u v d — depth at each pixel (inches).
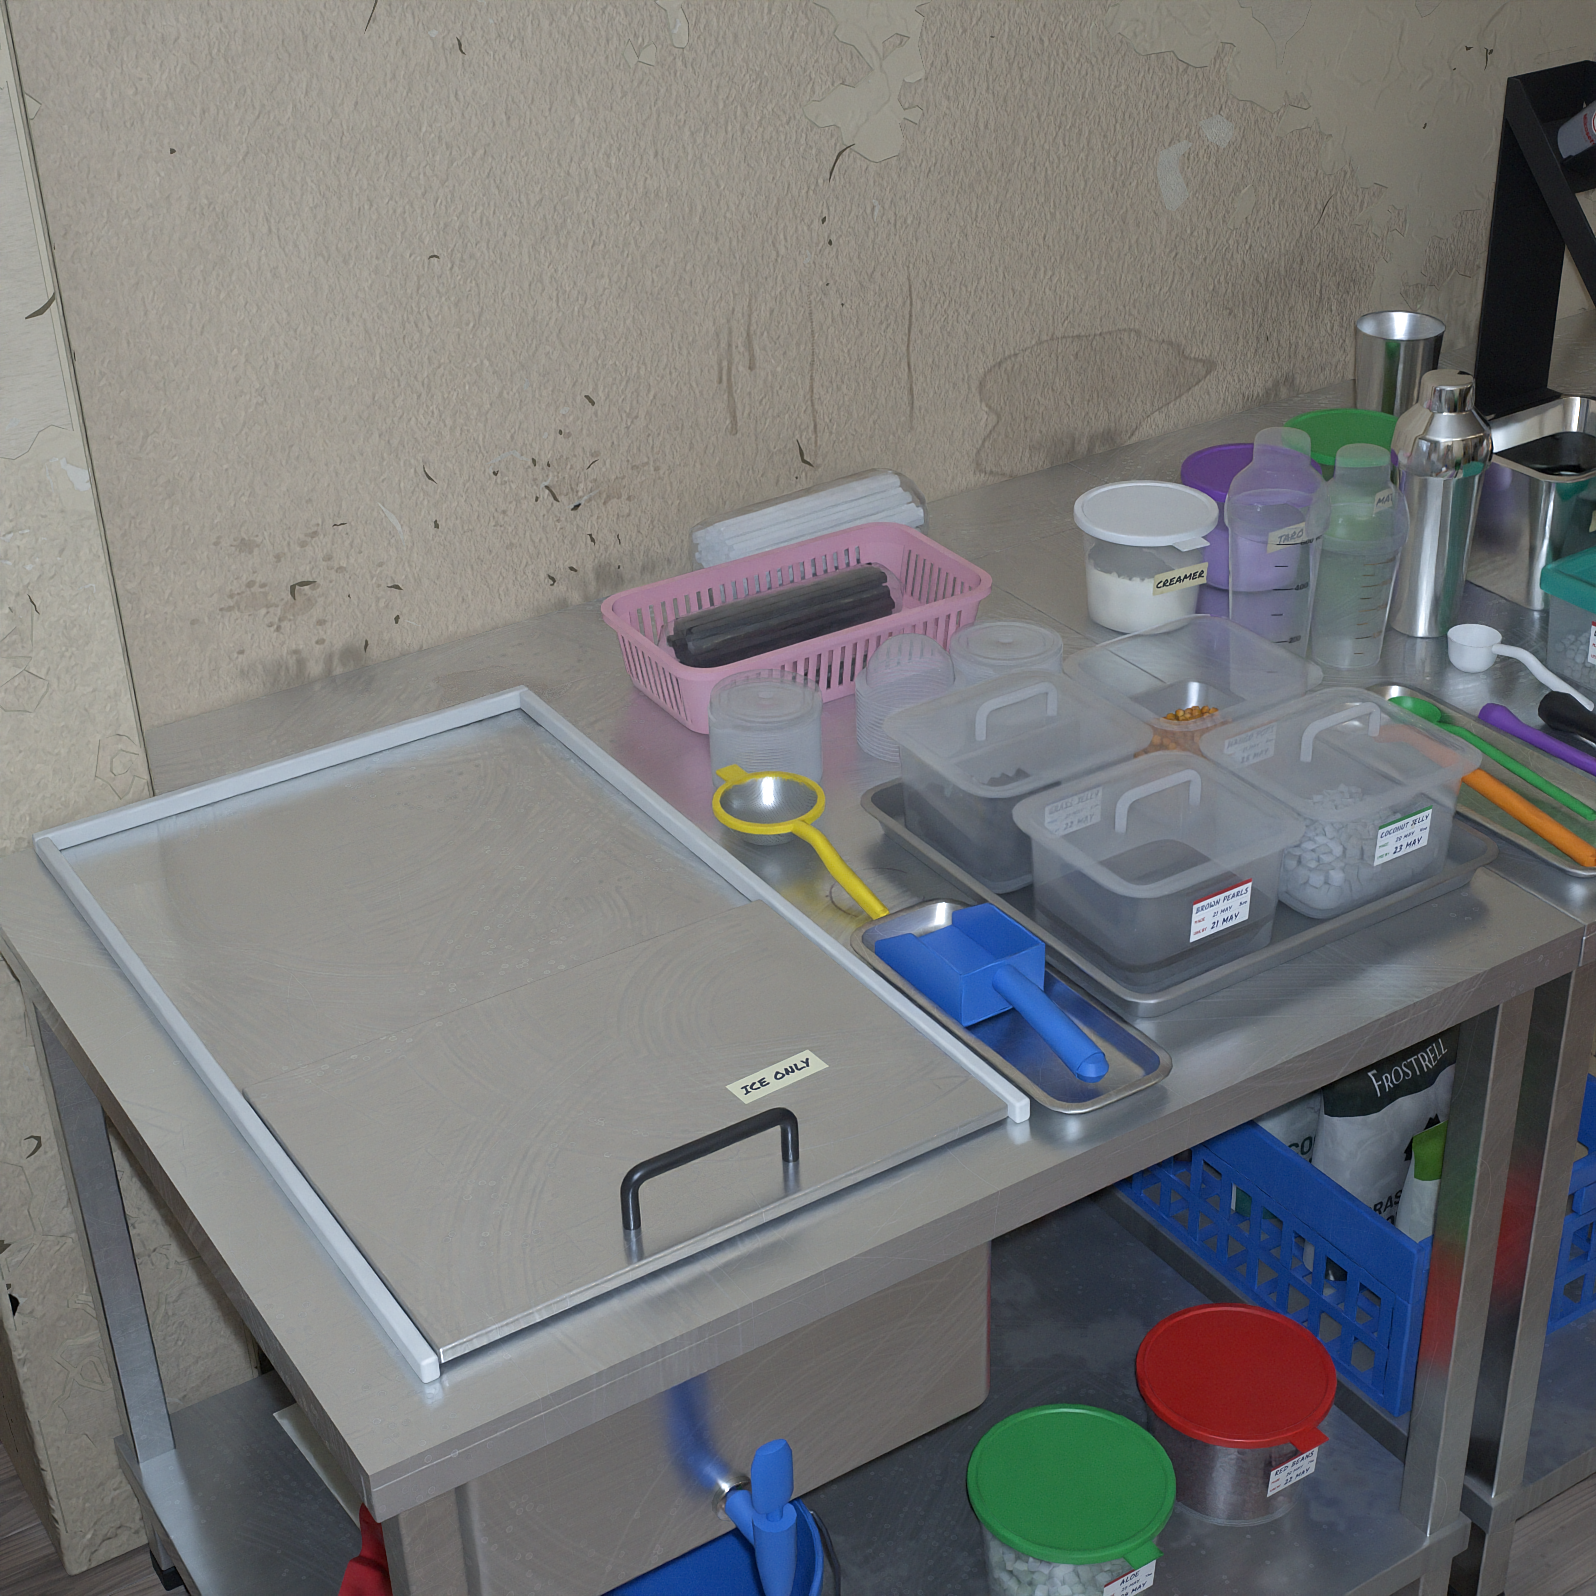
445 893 76.72
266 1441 90.87
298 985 72.55
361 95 81.71
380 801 81.85
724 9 87.72
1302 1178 90.57
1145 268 103.52
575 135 86.58
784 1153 63.53
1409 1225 90.43
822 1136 64.53
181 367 82.22
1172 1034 69.04
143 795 81.75
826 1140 64.38
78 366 80.29
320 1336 59.42
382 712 87.38
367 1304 60.08
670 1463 64.48
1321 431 96.26
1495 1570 88.92
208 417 83.48
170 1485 89.11
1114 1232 99.52
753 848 78.48
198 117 79.05
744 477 96.70
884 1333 67.06
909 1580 84.19
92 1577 94.22
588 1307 60.02
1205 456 94.44
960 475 102.70
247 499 85.51
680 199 89.95
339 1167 64.05
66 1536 93.08
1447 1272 79.91
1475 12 107.68
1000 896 75.46
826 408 97.48
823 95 91.43
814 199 93.11
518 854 78.61
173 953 74.25
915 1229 62.20
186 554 85.12
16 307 72.73
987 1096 65.80
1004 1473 81.97
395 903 76.30
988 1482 81.64
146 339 81.16
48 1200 86.28
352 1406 57.33
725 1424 65.03
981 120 95.80
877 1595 83.67
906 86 93.26
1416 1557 84.63
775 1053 67.79
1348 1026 69.10
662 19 86.55
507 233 86.72
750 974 71.18
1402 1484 85.56
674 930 73.34
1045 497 102.10
